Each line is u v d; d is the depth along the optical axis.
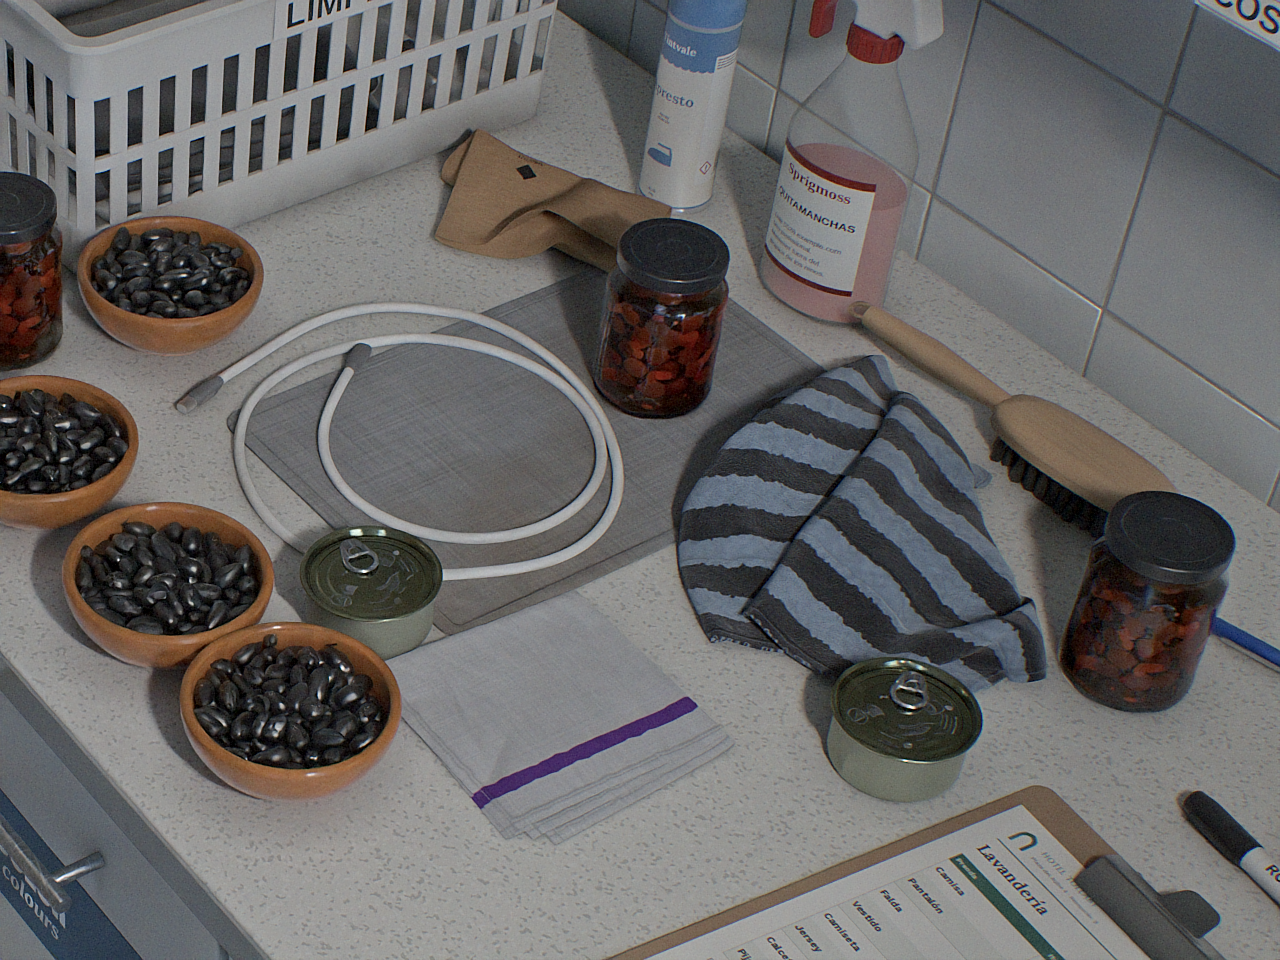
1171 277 1.743
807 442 1.686
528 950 1.439
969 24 1.811
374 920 1.452
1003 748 1.554
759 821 1.510
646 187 1.935
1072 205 1.791
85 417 1.694
